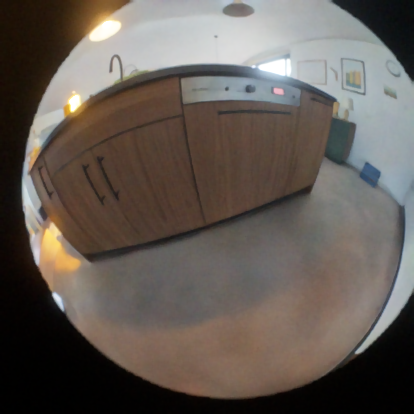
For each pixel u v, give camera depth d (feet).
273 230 2.770
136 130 1.120
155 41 3.710
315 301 1.346
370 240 1.931
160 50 5.312
